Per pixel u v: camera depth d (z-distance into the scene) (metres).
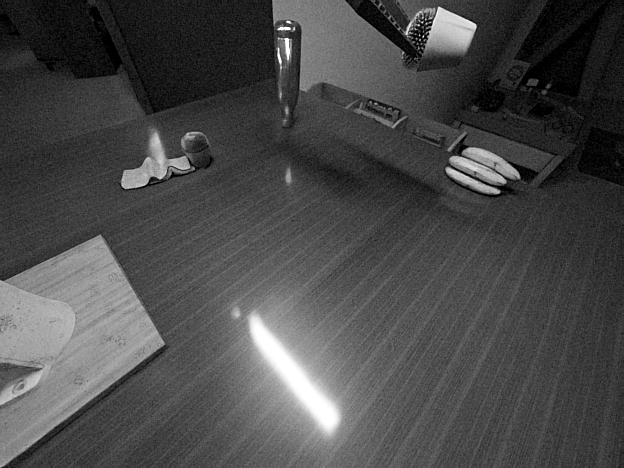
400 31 0.349
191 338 0.421
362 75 1.768
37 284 0.461
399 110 1.420
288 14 1.458
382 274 0.513
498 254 0.553
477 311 0.465
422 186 0.706
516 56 2.328
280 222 0.602
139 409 0.356
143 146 0.810
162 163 0.751
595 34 2.639
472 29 0.341
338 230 0.589
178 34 1.564
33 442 0.317
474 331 0.440
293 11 1.449
